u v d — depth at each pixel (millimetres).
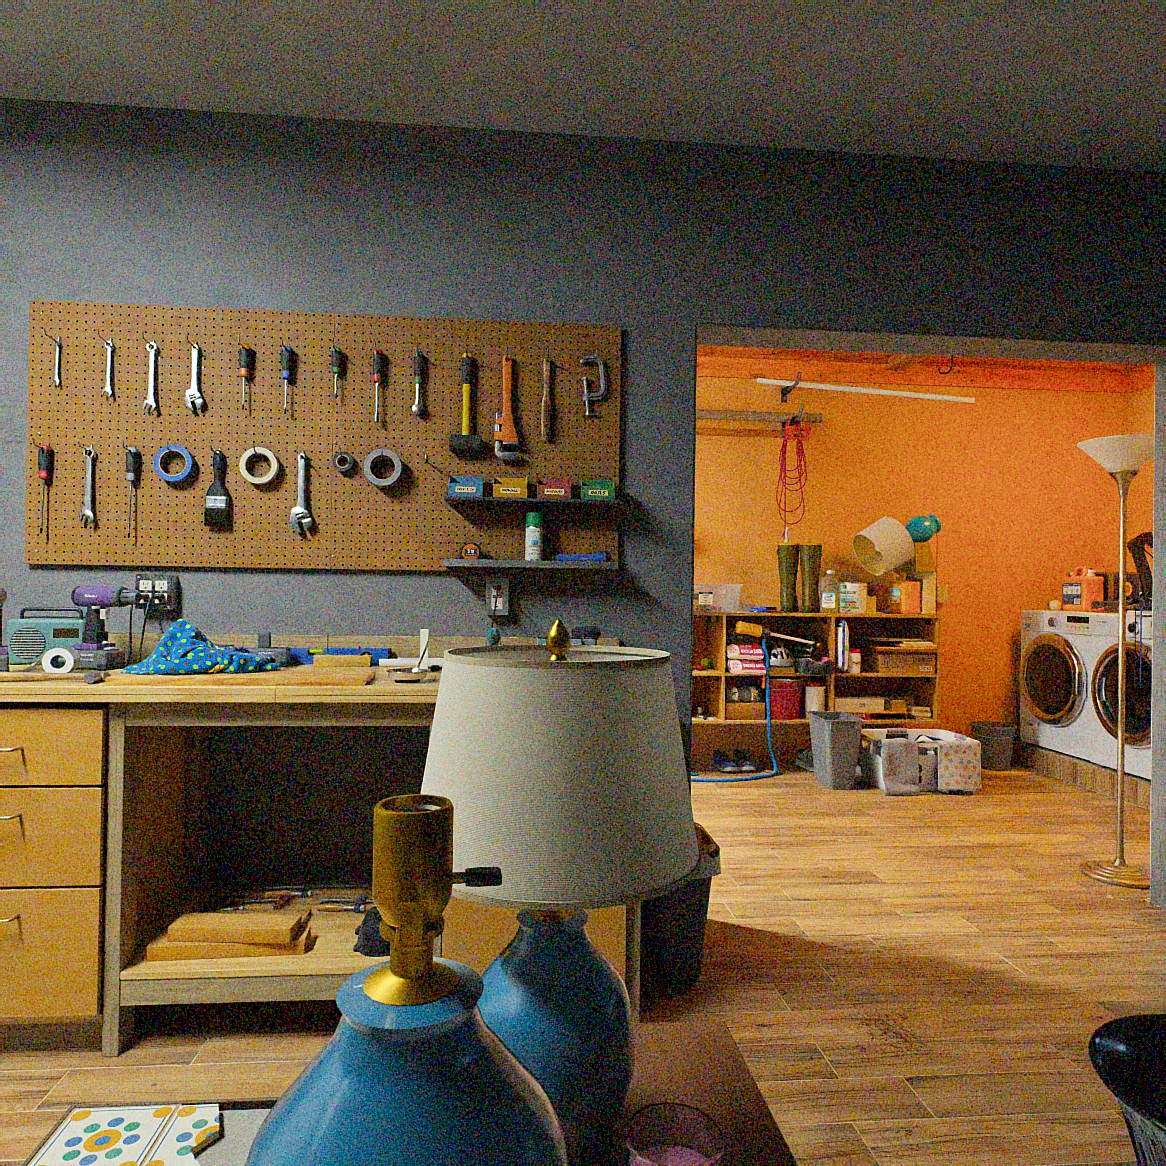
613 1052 707
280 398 2532
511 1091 367
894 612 5266
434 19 2118
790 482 5481
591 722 653
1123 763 3300
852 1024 2143
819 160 2718
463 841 655
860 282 2728
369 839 2573
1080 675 4921
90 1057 1944
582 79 2358
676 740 717
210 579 2535
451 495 2456
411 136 2598
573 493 2599
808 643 5089
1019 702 5615
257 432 2525
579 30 2152
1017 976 2428
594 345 2620
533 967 720
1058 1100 1833
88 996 1923
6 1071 1885
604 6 2062
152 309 2499
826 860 3453
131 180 2521
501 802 645
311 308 2567
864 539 5339
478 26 2142
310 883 2502
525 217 2629
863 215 2730
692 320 2676
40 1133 1674
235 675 2013
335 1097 345
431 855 365
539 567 2485
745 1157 751
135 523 2491
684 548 2669
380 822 367
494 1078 364
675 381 2670
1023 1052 2023
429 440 2572
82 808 1924
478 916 2005
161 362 2501
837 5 2046
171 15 2118
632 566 2653
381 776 2577
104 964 1946
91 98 2487
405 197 2596
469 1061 359
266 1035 2049
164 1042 2012
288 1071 1899
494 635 2111
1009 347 2866
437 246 2604
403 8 2080
